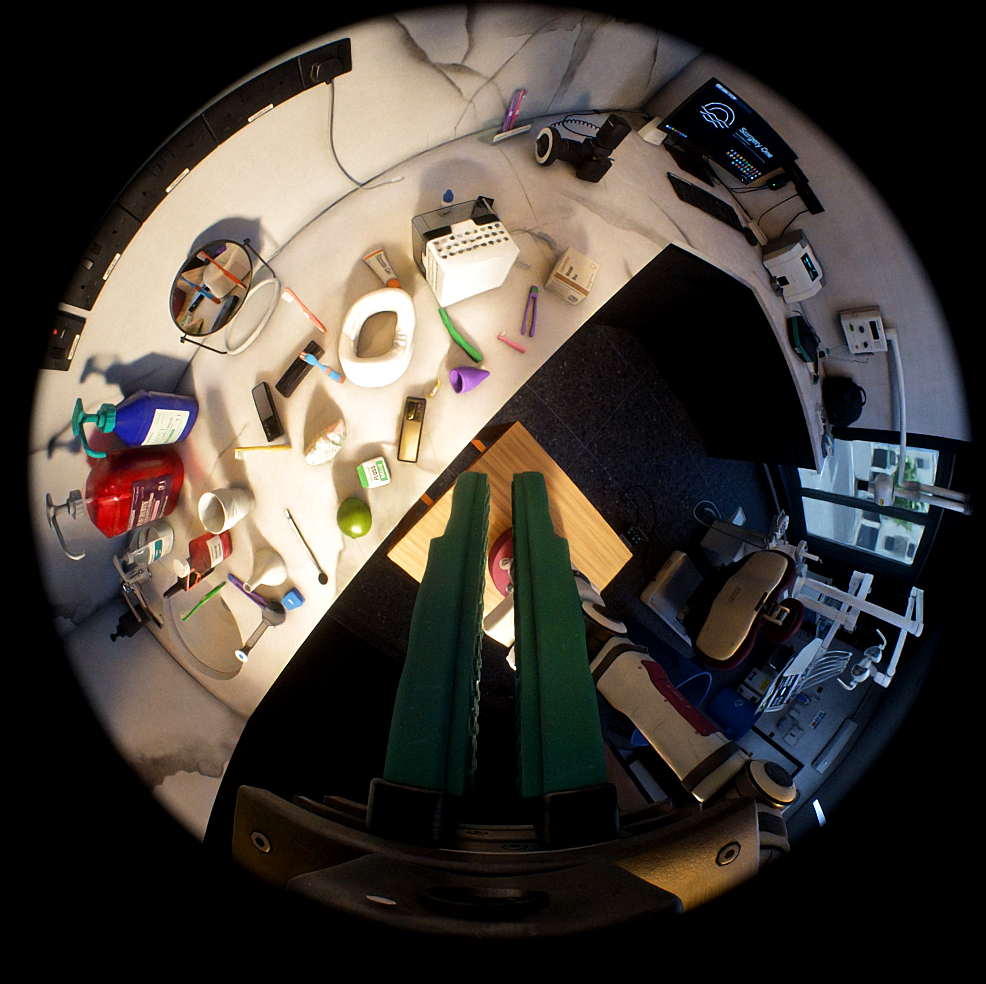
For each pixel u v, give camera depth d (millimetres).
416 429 484
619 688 238
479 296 493
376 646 1389
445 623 56
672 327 1270
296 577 476
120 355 151
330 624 1261
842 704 1086
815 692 1706
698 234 597
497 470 588
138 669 211
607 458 1667
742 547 1512
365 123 217
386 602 1475
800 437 996
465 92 240
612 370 1609
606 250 536
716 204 582
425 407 484
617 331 1589
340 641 1213
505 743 1429
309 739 594
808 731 1315
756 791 56
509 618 432
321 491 473
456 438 519
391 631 1500
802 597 1093
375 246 430
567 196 496
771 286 717
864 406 736
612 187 516
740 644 827
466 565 71
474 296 491
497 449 583
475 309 495
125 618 238
